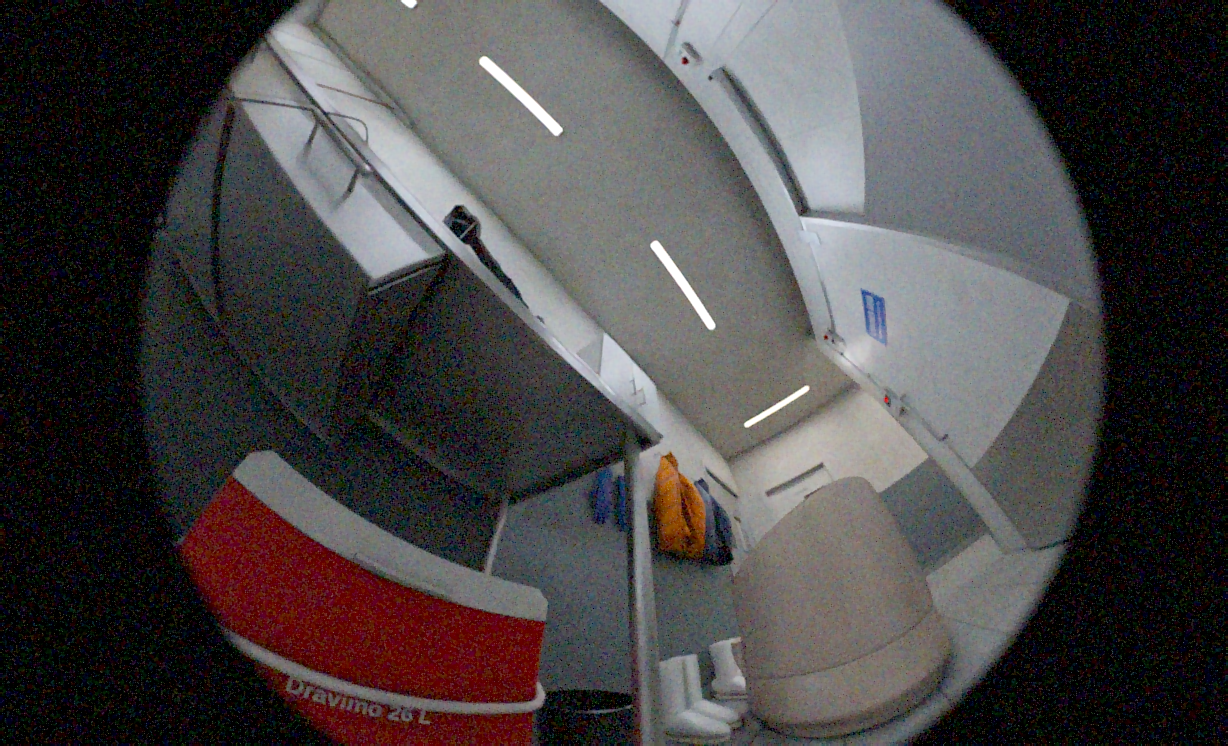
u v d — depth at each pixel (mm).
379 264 193
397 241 227
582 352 1688
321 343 222
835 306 1571
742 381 3170
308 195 123
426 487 553
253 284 154
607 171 1873
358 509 364
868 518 542
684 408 3396
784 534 650
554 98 1474
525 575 609
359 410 408
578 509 983
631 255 2301
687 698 462
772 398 3370
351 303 198
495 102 1432
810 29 332
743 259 2312
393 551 167
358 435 460
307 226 141
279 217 123
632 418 491
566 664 453
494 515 630
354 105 800
